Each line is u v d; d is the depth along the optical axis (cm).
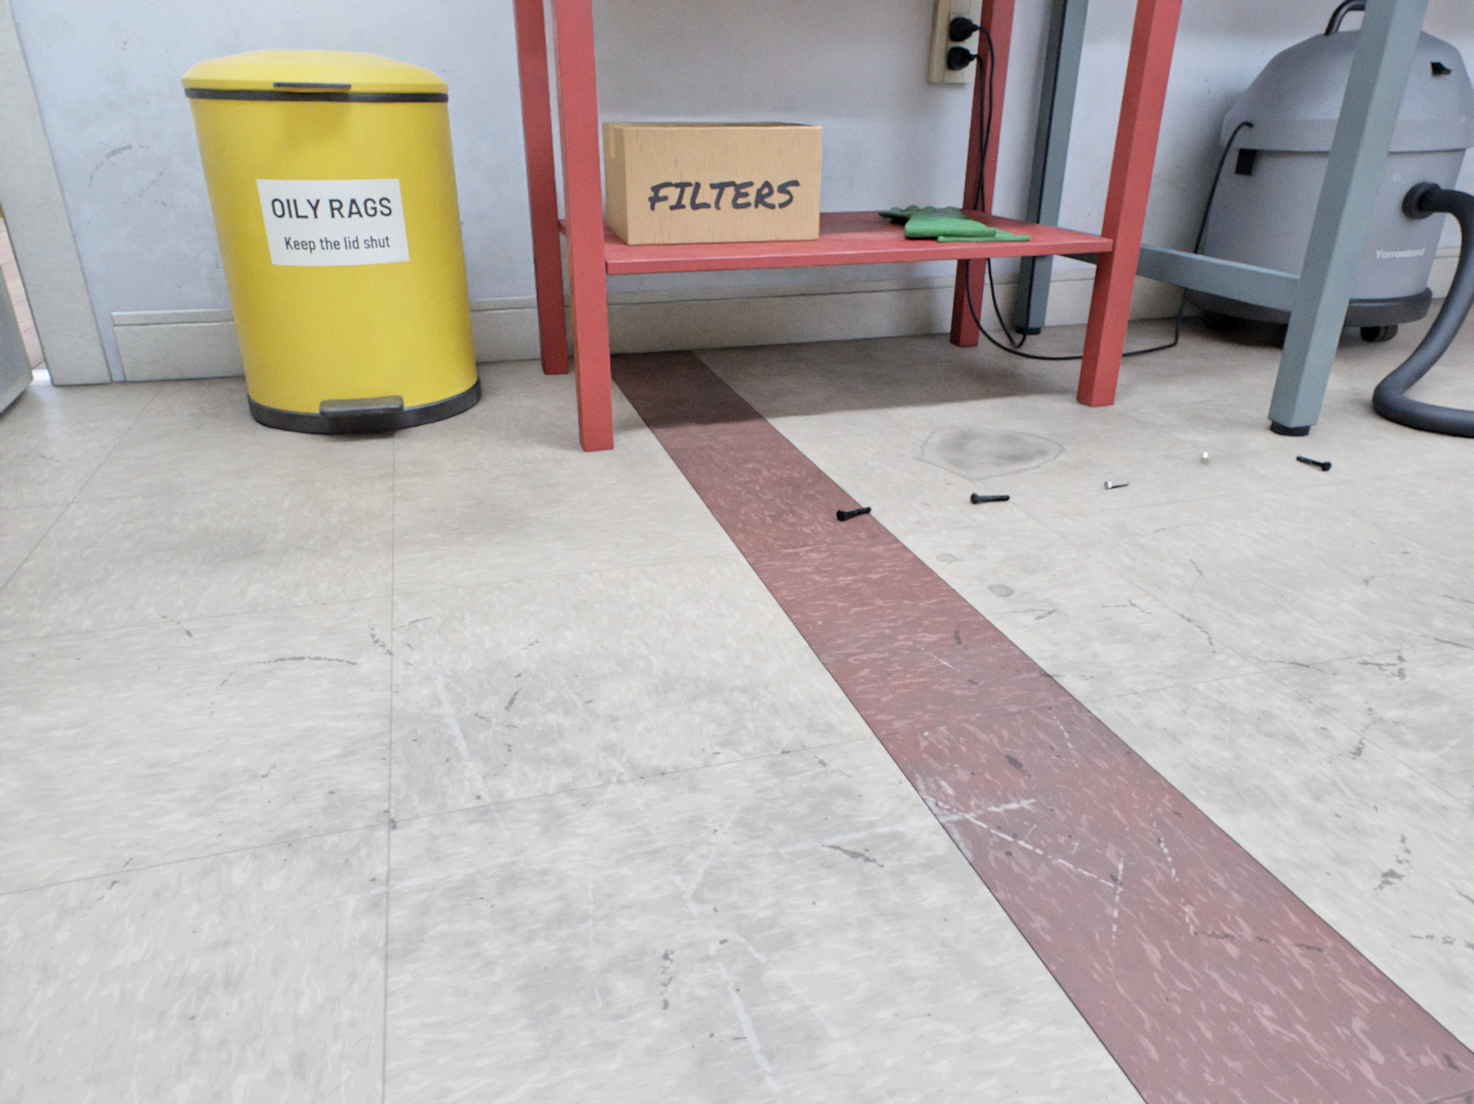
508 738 67.4
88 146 136.2
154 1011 47.9
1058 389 146.7
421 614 83.2
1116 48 170.5
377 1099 43.7
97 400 138.5
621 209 125.8
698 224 124.6
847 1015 47.5
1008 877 55.8
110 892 54.8
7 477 111.5
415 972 49.7
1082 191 178.8
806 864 56.6
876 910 53.5
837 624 82.0
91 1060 45.6
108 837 58.7
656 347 166.5
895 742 67.2
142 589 87.2
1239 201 165.6
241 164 114.6
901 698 72.0
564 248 157.7
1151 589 88.0
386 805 61.2
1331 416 134.5
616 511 103.7
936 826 59.6
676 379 151.1
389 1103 43.5
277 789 62.6
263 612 83.5
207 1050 45.9
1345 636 80.7
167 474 112.8
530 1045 46.0
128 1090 44.2
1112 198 129.5
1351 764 65.5
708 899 54.1
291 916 53.1
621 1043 46.1
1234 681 74.5
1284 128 156.2
